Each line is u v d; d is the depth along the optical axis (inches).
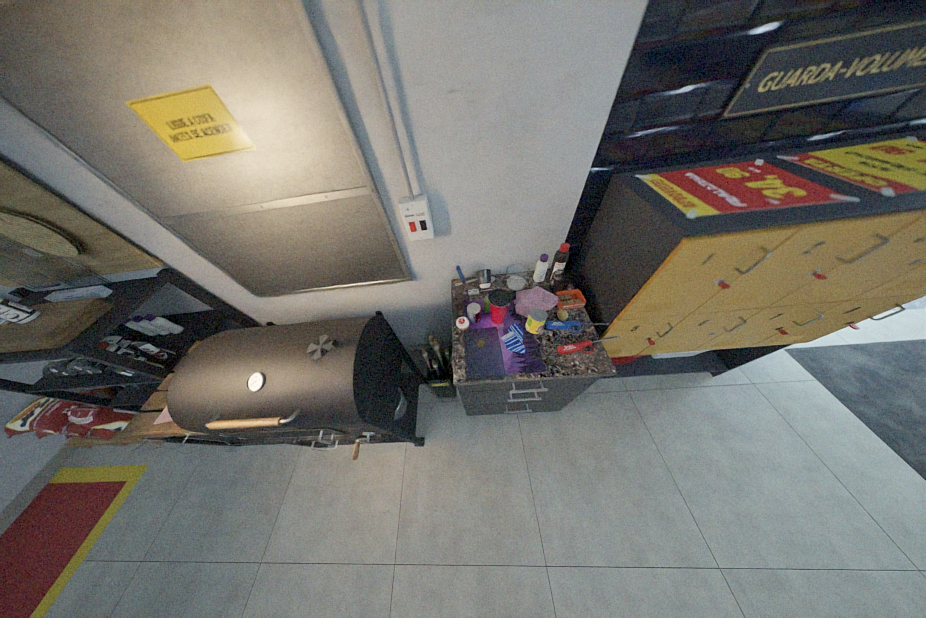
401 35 22.60
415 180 33.83
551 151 31.15
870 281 29.21
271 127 27.53
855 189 24.24
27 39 21.66
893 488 44.69
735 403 57.11
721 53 23.94
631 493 49.30
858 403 53.61
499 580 44.08
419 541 49.04
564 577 43.23
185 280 48.11
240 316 58.86
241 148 29.20
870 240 23.76
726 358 57.88
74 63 22.97
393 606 43.82
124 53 22.50
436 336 72.79
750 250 24.51
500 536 47.86
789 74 25.00
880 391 54.49
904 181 23.92
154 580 50.85
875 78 25.42
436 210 37.78
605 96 26.66
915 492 43.99
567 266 48.65
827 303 33.05
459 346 39.01
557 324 38.26
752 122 28.86
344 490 56.67
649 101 26.97
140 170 31.03
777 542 42.43
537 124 28.67
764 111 27.59
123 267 44.35
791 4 21.47
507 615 41.34
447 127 28.72
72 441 70.30
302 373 31.52
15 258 40.89
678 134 29.71
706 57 24.15
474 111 27.50
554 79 25.40
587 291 43.84
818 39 22.98
